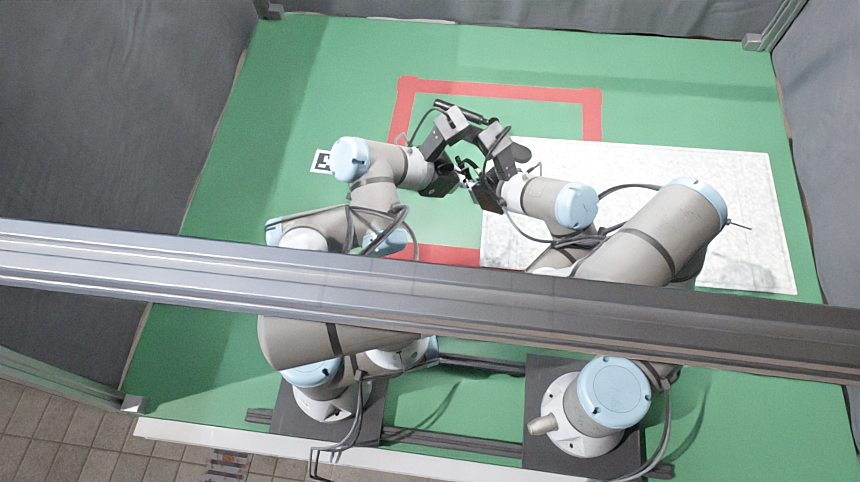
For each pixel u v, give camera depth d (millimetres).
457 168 918
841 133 986
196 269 292
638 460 850
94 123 833
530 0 1254
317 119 1215
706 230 577
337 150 744
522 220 1075
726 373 931
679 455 875
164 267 287
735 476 859
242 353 976
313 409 853
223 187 1140
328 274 286
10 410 1818
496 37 1310
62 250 300
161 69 990
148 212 986
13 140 695
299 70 1284
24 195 722
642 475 847
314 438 881
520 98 1222
